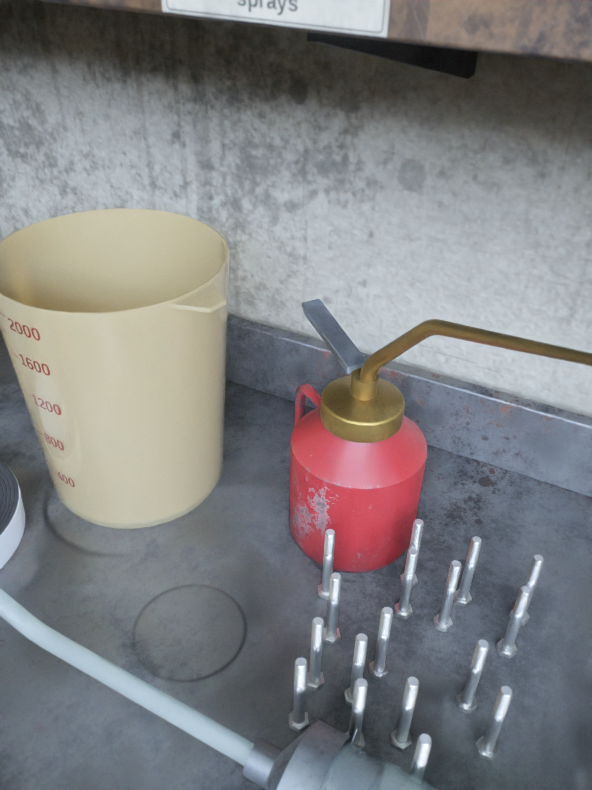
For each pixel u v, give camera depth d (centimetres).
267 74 49.3
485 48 19.0
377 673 39.5
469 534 48.4
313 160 51.1
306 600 43.8
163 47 51.8
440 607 43.6
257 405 59.4
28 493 50.7
